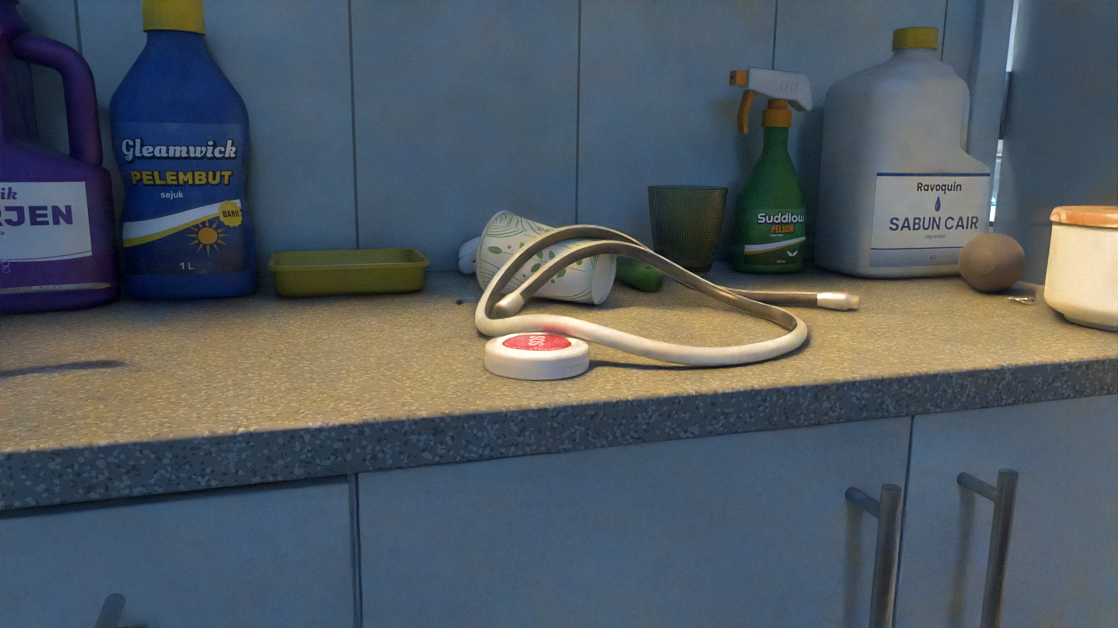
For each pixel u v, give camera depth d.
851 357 0.563
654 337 0.614
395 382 0.489
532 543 0.486
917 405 0.533
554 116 0.935
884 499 0.510
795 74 0.905
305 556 0.445
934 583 0.589
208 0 0.809
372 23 0.858
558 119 0.937
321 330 0.622
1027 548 0.612
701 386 0.489
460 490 0.466
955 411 0.566
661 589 0.519
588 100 0.944
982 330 0.653
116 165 0.811
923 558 0.582
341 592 0.455
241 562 0.435
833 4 1.016
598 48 0.936
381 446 0.429
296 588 0.447
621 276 0.839
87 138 0.684
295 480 0.447
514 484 0.475
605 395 0.469
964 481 0.570
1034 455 0.596
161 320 0.650
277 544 0.439
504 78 0.910
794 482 0.535
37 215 0.654
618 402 0.467
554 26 0.916
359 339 0.595
